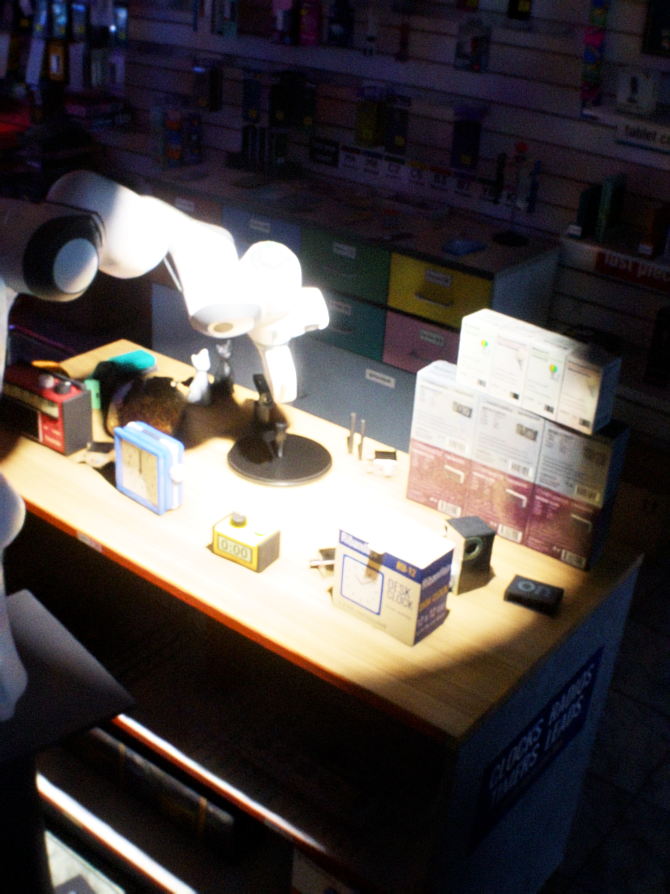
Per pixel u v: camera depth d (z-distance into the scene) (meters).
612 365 1.618
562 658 1.647
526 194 3.539
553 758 1.822
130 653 2.118
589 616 1.685
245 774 1.848
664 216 3.214
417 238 3.521
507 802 1.694
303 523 1.846
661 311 3.250
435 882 1.553
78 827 2.289
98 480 1.931
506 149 3.592
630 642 3.076
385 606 1.570
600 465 1.671
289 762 1.824
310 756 1.855
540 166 3.422
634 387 3.318
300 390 3.911
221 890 2.066
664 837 2.415
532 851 1.957
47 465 1.967
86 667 1.576
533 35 3.378
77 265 1.263
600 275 3.556
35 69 4.605
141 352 2.353
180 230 1.593
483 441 1.790
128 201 1.384
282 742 1.867
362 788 1.811
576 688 1.775
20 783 1.572
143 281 4.987
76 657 1.595
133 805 2.250
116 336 4.846
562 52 3.338
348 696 1.906
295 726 1.964
